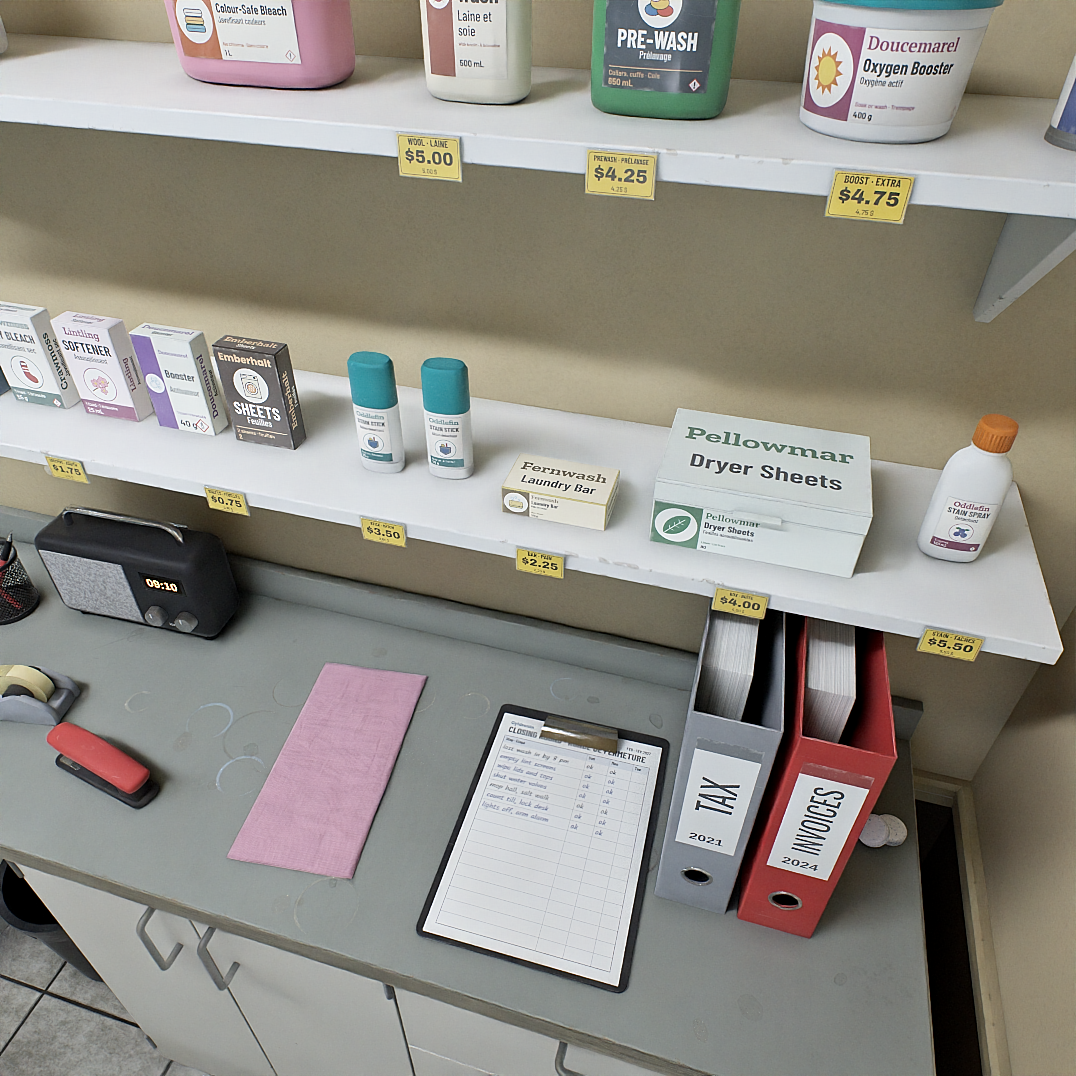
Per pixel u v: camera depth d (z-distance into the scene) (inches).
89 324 32.61
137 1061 61.24
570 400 35.76
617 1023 31.26
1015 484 32.00
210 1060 54.64
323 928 33.98
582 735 41.03
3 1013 63.73
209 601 44.46
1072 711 33.35
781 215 28.68
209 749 40.83
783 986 32.35
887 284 29.09
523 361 35.23
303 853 36.40
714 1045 30.70
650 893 35.25
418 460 32.99
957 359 30.00
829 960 33.13
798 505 26.47
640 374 34.02
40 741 41.13
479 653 45.96
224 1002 45.43
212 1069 56.06
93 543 43.82
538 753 40.58
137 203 35.85
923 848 47.62
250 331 38.40
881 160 19.05
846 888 35.49
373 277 34.78
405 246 33.48
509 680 44.45
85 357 33.58
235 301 37.59
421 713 42.67
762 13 25.26
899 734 41.43
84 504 50.15
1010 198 18.25
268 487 31.47
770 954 33.30
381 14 28.36
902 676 40.05
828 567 27.60
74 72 26.44
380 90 24.65
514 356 35.20
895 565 28.20
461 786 39.29
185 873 35.79
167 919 39.57
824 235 28.68
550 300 33.13
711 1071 30.05
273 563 48.22
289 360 31.78
